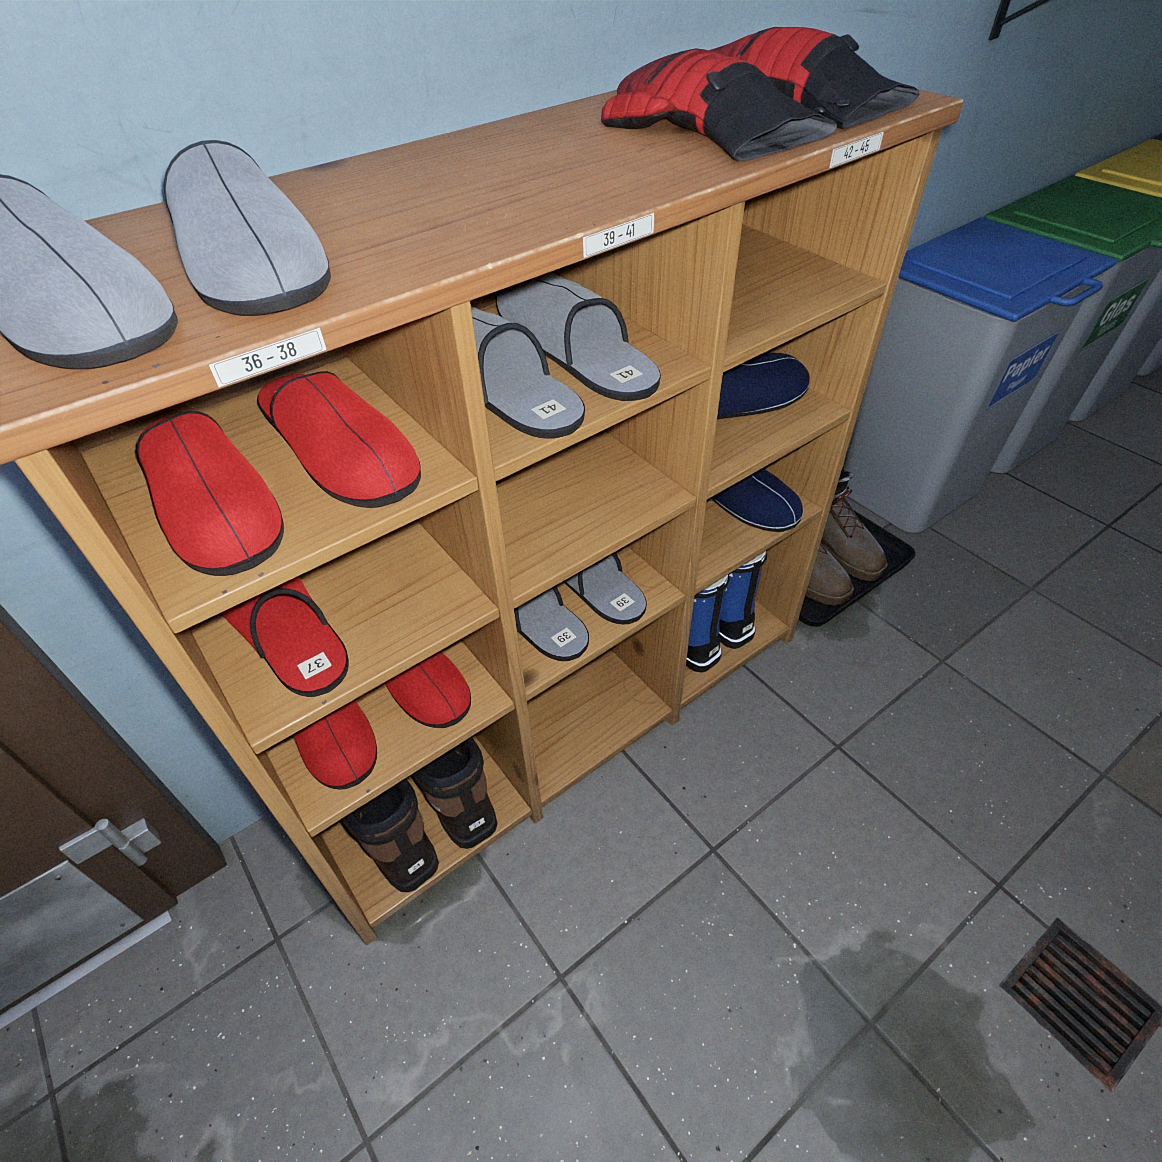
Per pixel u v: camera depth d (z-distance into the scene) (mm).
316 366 830
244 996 1054
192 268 511
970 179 1436
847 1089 961
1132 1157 911
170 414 765
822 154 710
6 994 1018
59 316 443
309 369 827
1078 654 1418
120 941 1109
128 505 675
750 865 1158
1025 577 1556
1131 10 1440
